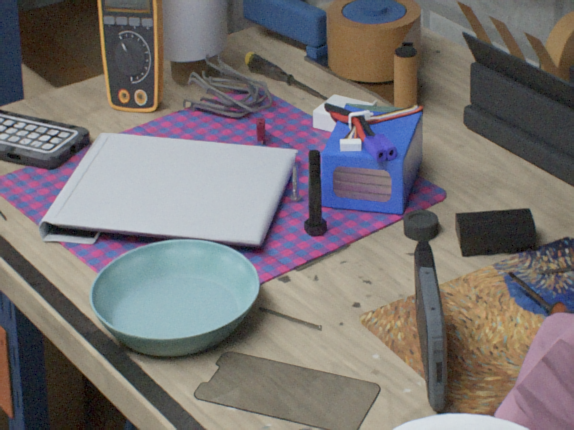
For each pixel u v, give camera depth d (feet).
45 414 6.706
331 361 4.295
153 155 5.245
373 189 4.962
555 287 4.566
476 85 5.446
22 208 5.087
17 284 4.730
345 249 4.812
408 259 4.749
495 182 5.154
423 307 4.074
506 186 5.128
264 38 6.259
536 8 5.770
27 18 7.573
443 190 5.102
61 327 4.515
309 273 4.697
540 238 4.832
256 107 5.644
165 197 4.993
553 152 5.154
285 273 4.700
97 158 5.230
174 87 5.881
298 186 5.060
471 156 5.320
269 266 4.724
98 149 5.287
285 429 4.037
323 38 6.028
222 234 4.788
